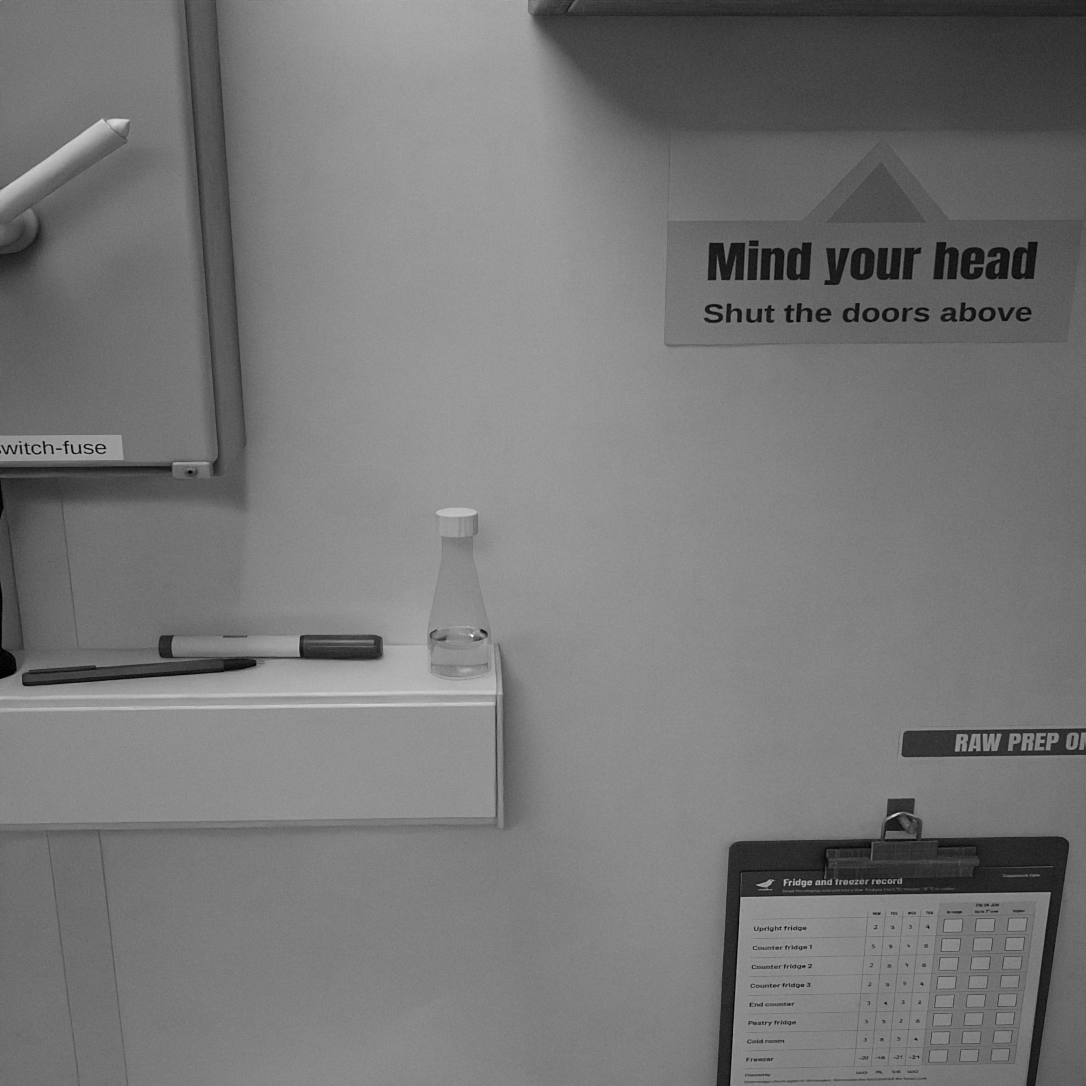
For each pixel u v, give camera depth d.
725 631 1.026
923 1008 1.126
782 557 1.008
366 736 0.935
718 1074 1.143
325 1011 1.122
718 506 0.994
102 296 0.822
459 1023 1.130
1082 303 0.955
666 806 1.071
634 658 1.031
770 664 1.035
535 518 0.993
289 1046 1.132
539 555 1.002
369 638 0.986
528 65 0.895
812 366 0.964
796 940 1.102
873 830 1.083
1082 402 0.977
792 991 1.117
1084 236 0.940
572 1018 1.131
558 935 1.106
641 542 1.001
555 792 1.064
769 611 1.022
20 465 0.854
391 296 0.940
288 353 0.950
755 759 1.060
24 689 0.936
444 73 0.895
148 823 0.956
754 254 0.936
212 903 1.087
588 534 0.998
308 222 0.923
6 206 0.755
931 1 0.804
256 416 0.964
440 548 0.999
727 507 0.995
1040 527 1.007
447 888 1.089
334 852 1.076
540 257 0.934
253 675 0.961
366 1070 1.142
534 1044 1.138
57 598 1.000
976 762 1.067
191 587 1.003
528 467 0.981
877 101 0.908
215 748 0.935
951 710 1.052
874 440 0.982
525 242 0.931
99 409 0.844
